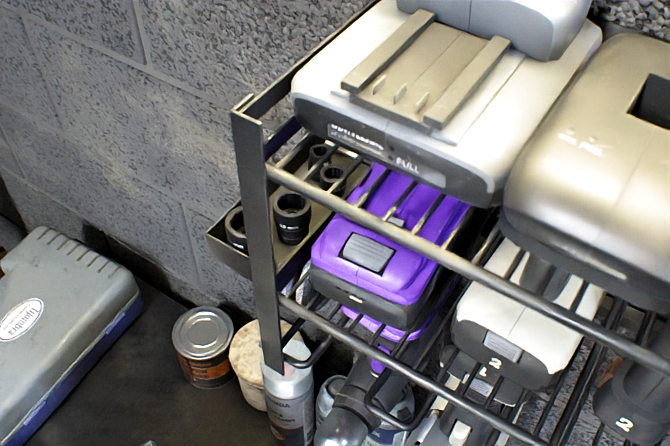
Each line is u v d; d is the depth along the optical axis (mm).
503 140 311
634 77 299
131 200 1024
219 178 822
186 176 867
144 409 1000
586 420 724
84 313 985
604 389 385
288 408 827
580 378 514
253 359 925
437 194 454
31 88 965
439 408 632
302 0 547
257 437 975
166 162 874
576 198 255
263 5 577
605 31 421
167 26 675
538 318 384
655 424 363
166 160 870
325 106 335
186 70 708
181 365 1011
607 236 249
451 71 334
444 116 302
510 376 404
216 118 738
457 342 416
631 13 401
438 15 370
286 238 514
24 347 943
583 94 291
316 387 1096
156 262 1147
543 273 377
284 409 831
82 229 1249
